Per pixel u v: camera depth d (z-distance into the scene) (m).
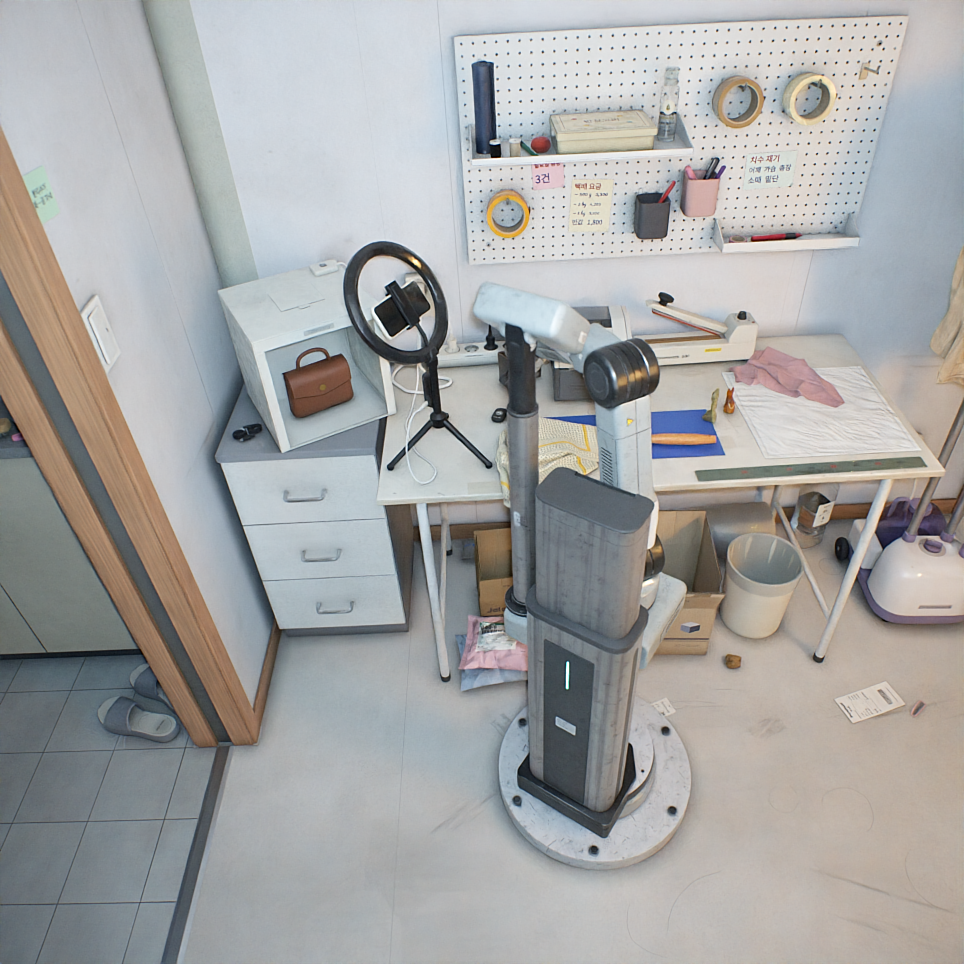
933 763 1.892
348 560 2.050
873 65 1.651
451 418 1.872
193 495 1.724
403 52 1.638
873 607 2.233
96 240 1.339
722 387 1.917
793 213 1.868
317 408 1.897
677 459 1.708
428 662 2.214
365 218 1.877
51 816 1.900
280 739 2.043
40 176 1.171
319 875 1.763
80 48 1.305
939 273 2.001
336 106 1.706
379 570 2.078
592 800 1.662
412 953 1.626
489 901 1.701
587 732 1.502
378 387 1.958
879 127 1.737
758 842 1.769
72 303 1.232
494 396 1.936
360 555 2.038
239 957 1.634
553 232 1.890
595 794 1.640
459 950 1.627
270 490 1.882
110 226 1.393
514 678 2.126
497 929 1.655
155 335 1.566
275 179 1.809
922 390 2.246
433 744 2.011
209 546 1.804
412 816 1.862
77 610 2.056
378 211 1.866
